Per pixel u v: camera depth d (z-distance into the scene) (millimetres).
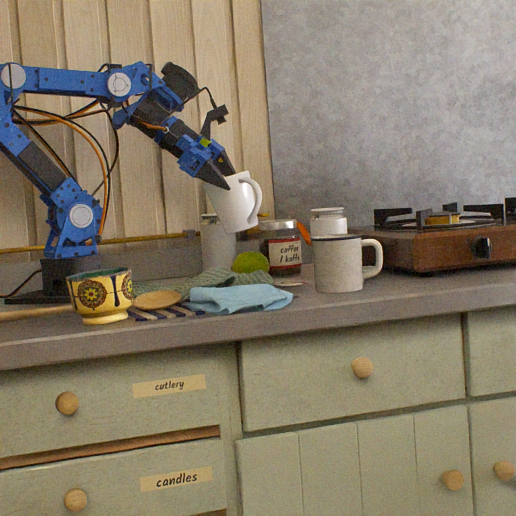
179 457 1687
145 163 2242
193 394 1690
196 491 1699
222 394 1724
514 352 1877
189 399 1688
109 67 1990
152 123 2019
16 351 1557
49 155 2176
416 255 1939
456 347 1839
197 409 1693
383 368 1796
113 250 2229
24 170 1974
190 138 2008
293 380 1744
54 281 2015
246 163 2314
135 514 1668
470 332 1847
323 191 2370
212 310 1687
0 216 2151
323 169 2368
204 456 1701
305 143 2351
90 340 1591
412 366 1813
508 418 1880
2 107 1910
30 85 1935
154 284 2165
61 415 1623
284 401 1740
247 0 2297
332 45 2360
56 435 1622
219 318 1657
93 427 1640
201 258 2275
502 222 2081
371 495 1800
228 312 1668
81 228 1975
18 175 2158
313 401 1757
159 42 2239
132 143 2231
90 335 1591
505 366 1873
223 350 1721
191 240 2282
